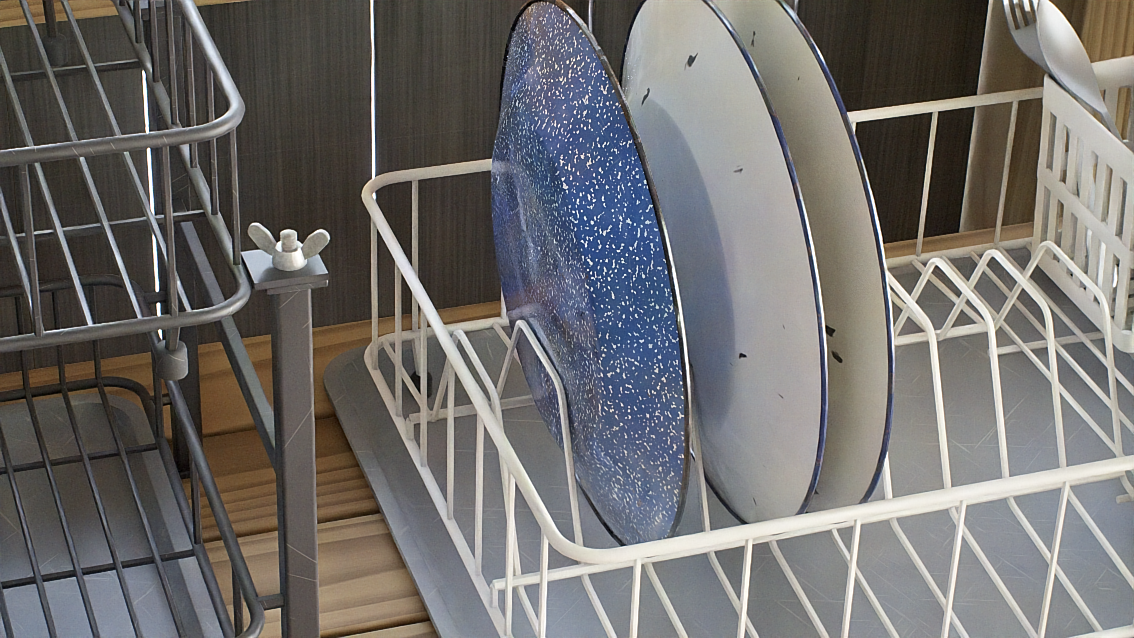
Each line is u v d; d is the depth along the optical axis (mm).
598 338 1089
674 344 1052
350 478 1301
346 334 1419
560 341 1148
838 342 1105
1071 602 1226
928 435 1344
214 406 1353
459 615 1200
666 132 1143
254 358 1395
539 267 1158
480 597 1215
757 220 1084
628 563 1168
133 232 1590
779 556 1183
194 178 1019
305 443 1001
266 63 1559
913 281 1459
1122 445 1342
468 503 1279
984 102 1397
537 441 1328
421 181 1639
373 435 1325
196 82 1551
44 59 1107
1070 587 1179
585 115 1086
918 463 1322
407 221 1651
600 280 1079
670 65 1147
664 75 1150
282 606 1045
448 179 1645
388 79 1593
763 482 1152
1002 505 1292
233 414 1347
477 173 1649
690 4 1138
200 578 1194
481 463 1142
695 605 1215
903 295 1232
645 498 1120
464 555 1189
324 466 1310
